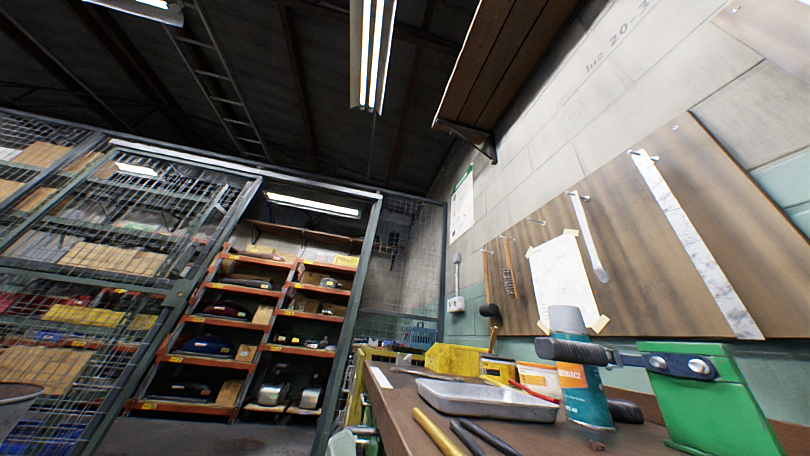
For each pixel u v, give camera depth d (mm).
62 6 2400
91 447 992
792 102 375
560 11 946
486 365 699
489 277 1129
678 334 432
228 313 2676
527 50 1079
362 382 902
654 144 544
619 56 711
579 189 725
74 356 1198
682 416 299
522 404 337
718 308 391
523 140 1137
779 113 385
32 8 2427
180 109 3442
